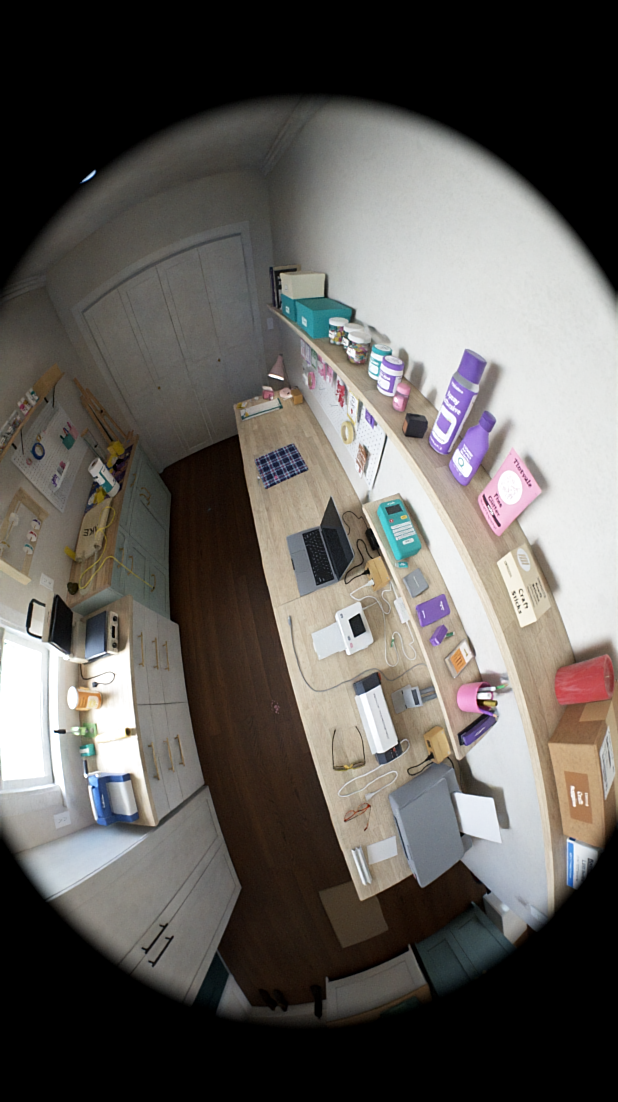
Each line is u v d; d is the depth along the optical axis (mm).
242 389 2333
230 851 1049
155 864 491
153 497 1857
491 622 307
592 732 109
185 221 726
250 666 1669
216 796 1244
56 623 634
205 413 2360
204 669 1656
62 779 464
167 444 2424
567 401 172
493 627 303
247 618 1825
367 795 711
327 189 387
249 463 1482
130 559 1316
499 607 298
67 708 720
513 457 278
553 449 235
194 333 1598
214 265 1162
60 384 874
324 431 1585
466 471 377
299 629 1033
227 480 2460
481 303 251
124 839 479
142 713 941
